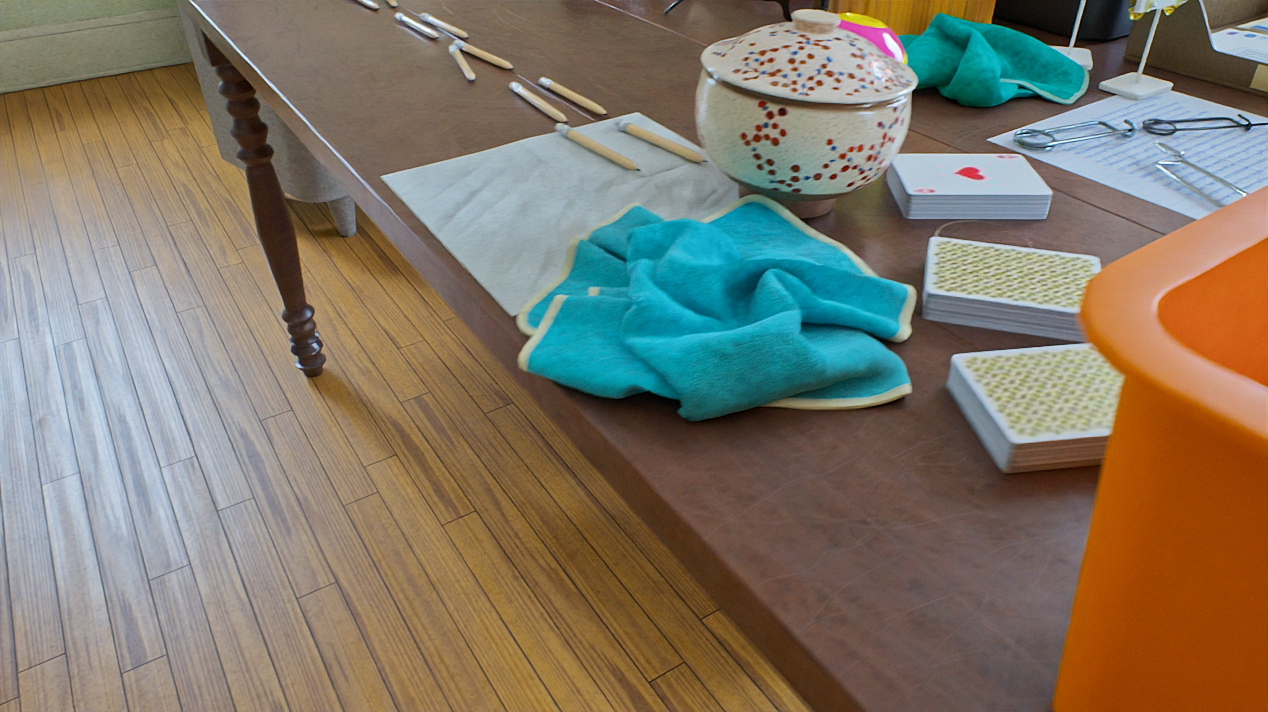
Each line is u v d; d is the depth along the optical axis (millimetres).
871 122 502
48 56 3064
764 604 323
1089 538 241
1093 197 590
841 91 494
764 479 375
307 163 1991
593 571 1317
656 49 860
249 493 1456
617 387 406
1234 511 191
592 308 451
